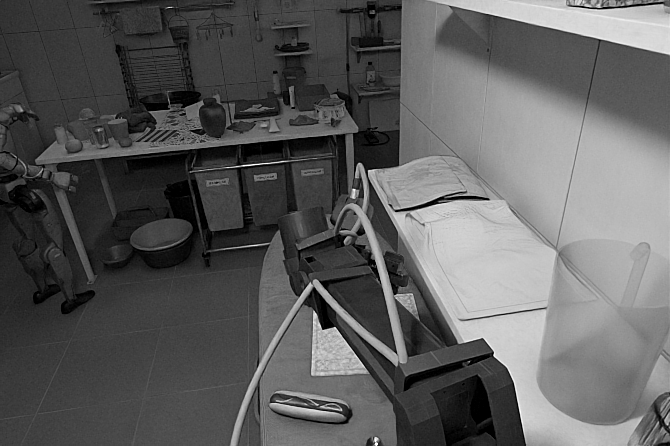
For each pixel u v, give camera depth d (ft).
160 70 14.493
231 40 14.393
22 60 13.784
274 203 9.308
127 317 8.317
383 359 1.238
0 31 13.347
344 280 1.594
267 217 9.460
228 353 7.425
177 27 13.412
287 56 14.863
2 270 9.853
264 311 3.703
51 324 8.253
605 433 1.550
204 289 8.918
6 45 13.540
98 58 14.070
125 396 6.778
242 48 14.550
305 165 9.004
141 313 8.393
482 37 2.913
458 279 2.290
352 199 2.109
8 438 6.252
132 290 9.006
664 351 1.829
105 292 8.994
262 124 8.807
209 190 8.956
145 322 8.175
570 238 2.344
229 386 6.844
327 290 1.582
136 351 7.566
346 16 14.172
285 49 13.913
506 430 1.099
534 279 2.258
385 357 1.232
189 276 9.314
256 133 8.563
